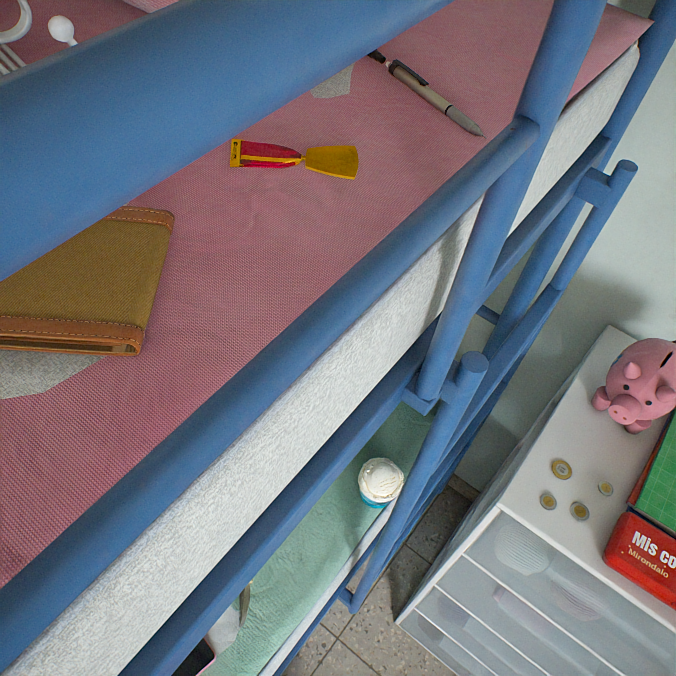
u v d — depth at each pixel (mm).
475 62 523
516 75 515
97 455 277
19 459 273
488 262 358
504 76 512
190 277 347
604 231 886
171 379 304
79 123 73
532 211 636
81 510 261
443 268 415
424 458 622
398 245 221
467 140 451
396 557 1561
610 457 824
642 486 781
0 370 299
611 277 928
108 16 521
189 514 287
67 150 73
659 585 694
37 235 74
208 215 379
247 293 343
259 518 414
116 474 272
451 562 994
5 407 288
